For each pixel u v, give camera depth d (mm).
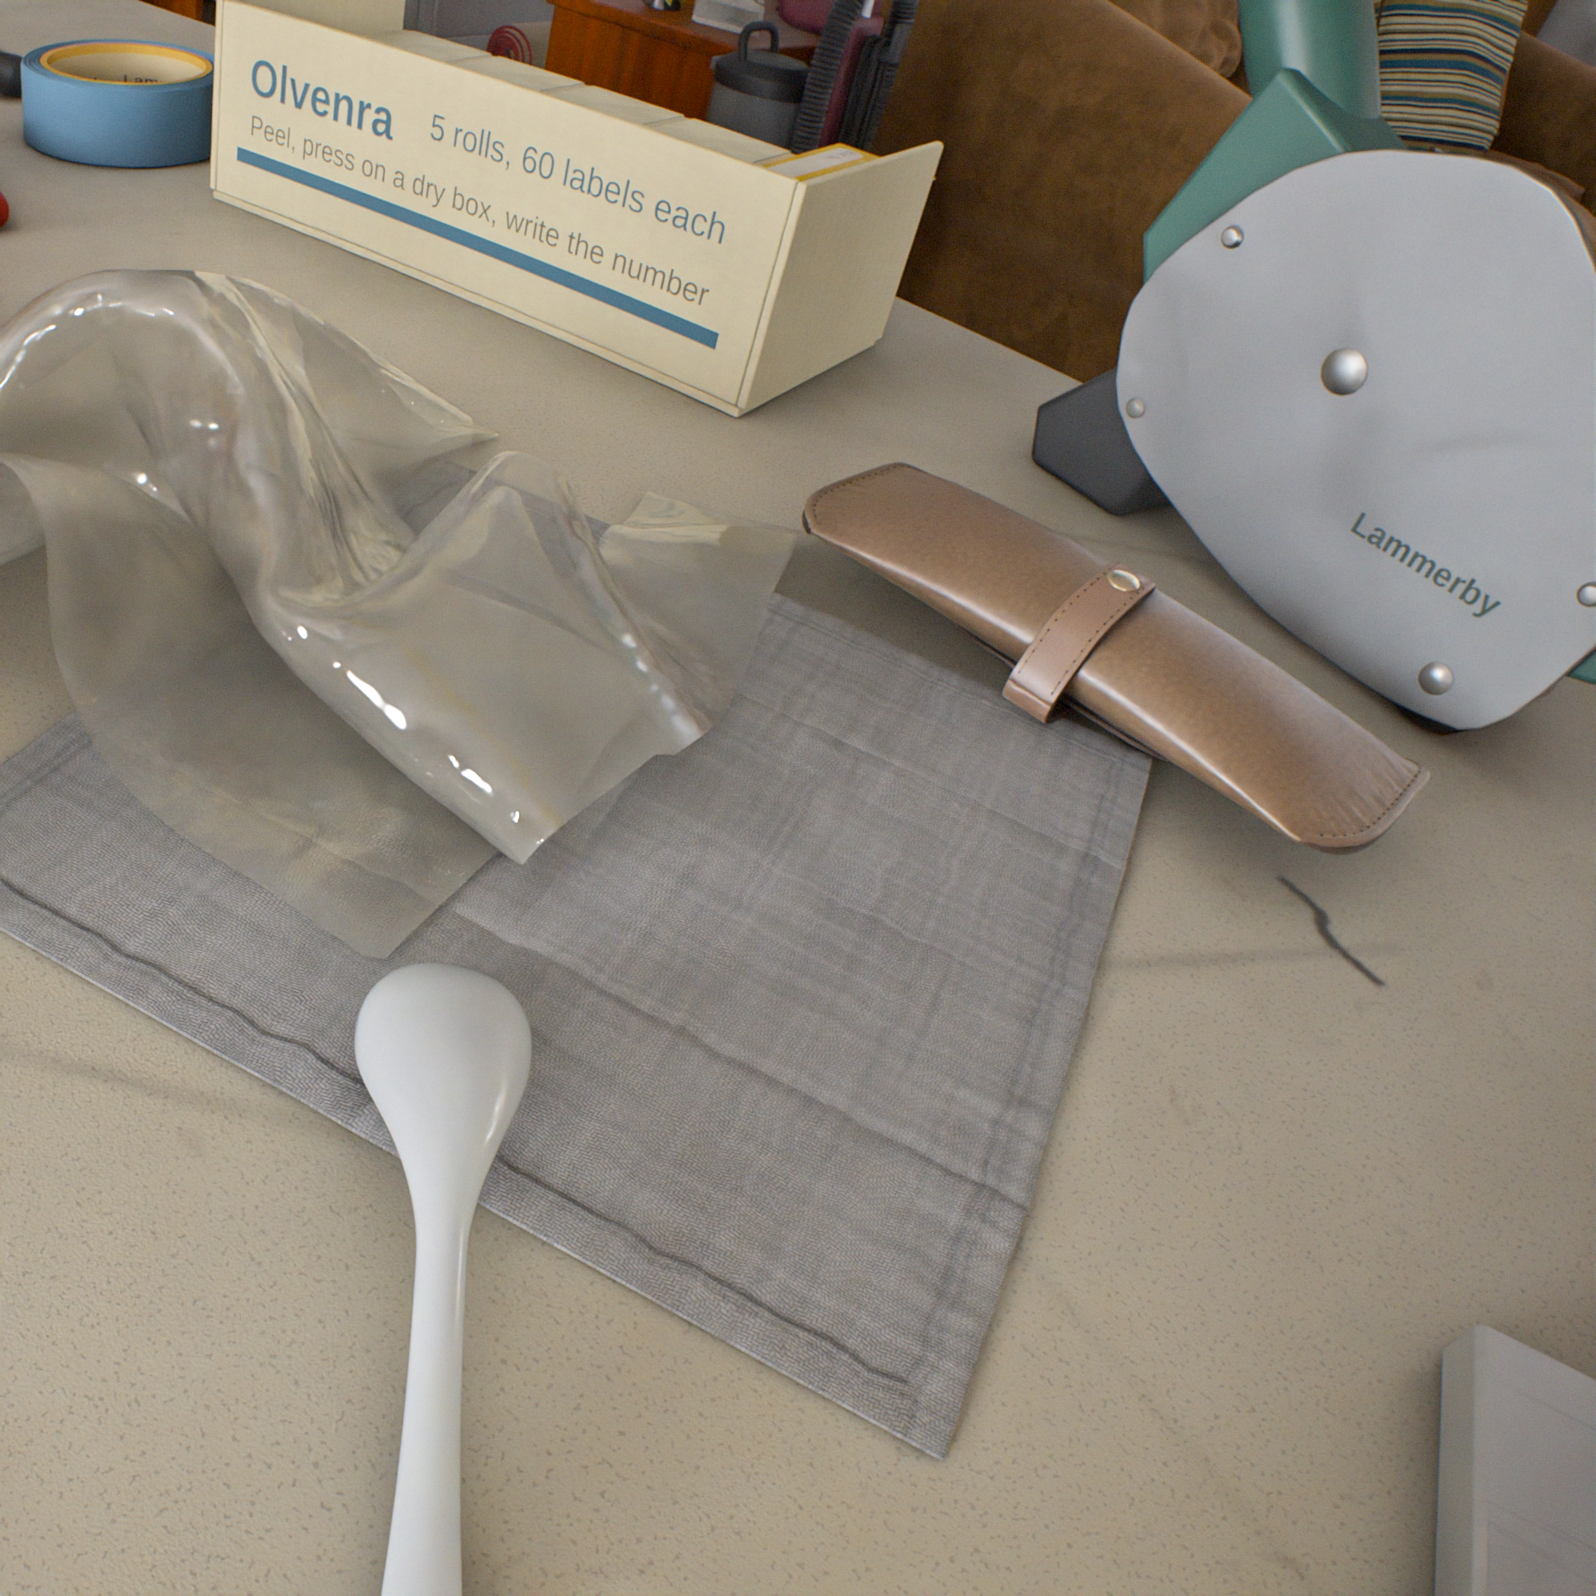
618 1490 205
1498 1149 269
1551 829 358
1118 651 338
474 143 491
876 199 466
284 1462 203
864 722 351
